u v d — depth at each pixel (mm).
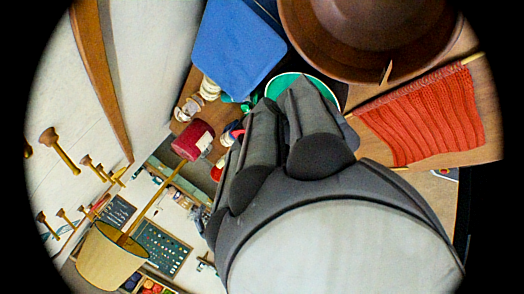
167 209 2956
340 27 236
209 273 3053
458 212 767
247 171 62
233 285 57
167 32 293
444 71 217
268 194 51
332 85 257
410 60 191
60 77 140
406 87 261
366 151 410
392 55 212
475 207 713
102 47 156
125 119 417
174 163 3131
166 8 239
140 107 448
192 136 650
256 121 94
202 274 3001
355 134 116
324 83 252
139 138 670
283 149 78
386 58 215
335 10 229
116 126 325
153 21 238
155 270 2687
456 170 921
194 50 318
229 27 253
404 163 354
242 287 54
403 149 346
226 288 61
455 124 260
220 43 282
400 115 300
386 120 312
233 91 352
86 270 846
